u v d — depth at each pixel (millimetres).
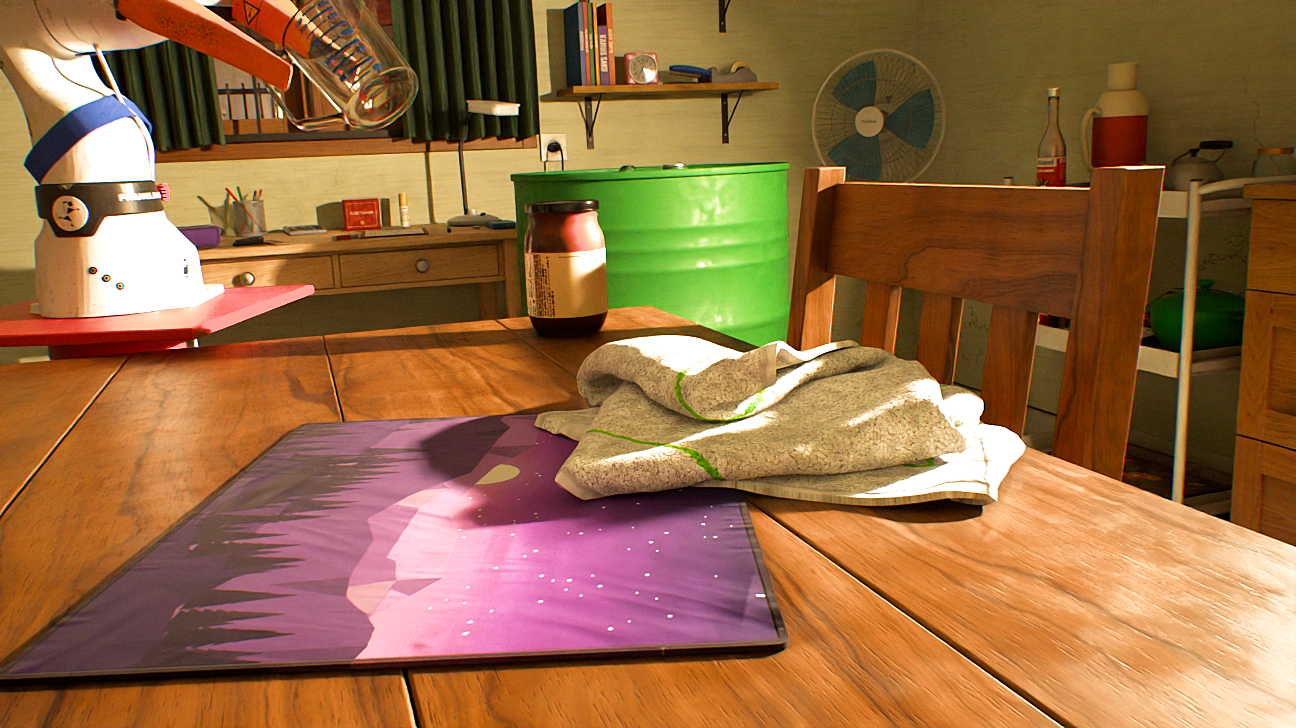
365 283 2629
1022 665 345
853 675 343
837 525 479
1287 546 433
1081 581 407
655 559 440
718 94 3387
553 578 425
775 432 552
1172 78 2580
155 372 918
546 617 389
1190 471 2531
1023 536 456
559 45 3193
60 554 484
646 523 484
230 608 410
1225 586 398
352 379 852
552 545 461
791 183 3526
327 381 848
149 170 1165
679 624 379
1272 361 1905
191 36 778
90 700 348
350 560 454
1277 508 1927
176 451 655
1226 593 391
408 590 419
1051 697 324
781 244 2142
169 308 1152
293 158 3001
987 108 3262
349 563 451
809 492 513
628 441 548
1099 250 650
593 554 449
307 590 424
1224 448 2546
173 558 465
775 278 2122
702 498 515
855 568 429
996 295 772
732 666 352
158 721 333
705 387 557
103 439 692
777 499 517
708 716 322
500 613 395
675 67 3162
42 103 1081
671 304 1996
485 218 2939
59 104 1080
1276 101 2318
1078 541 448
